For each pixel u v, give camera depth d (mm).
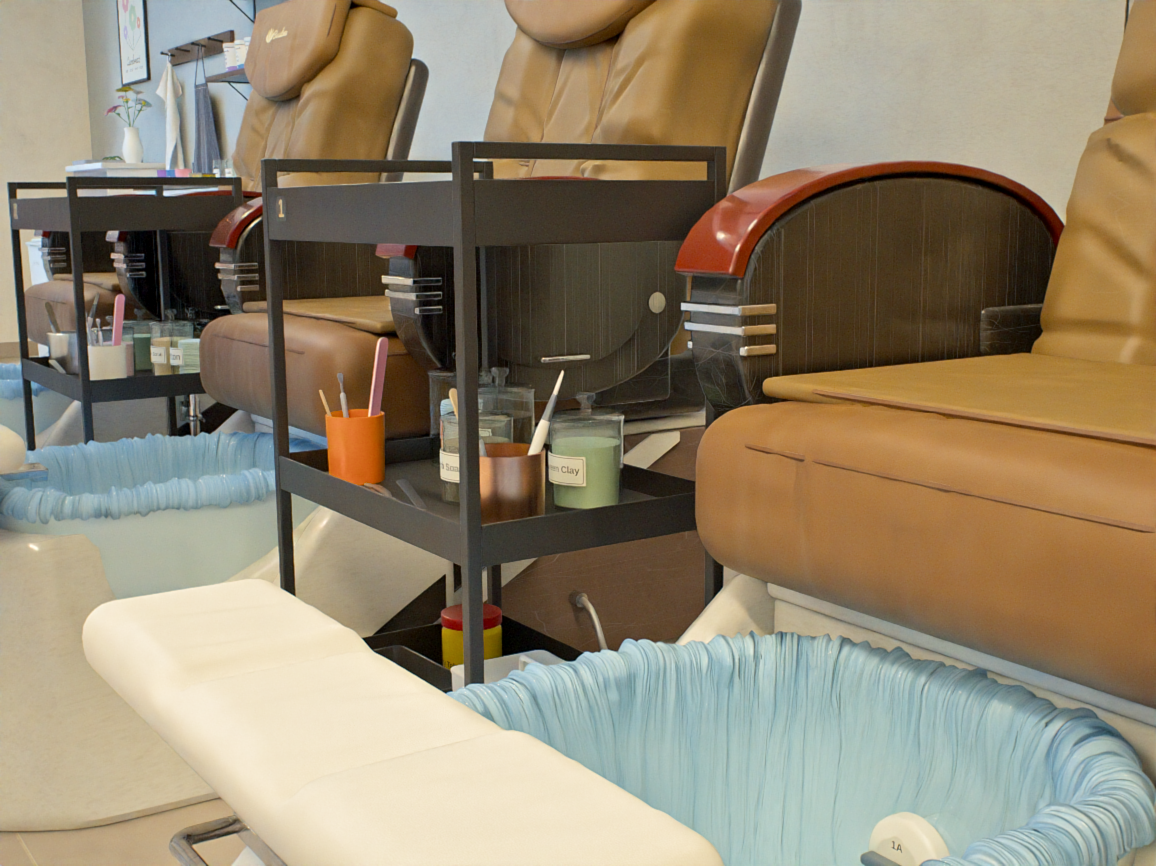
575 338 2055
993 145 2610
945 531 1032
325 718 779
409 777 681
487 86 4126
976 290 1524
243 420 2494
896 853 1103
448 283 1943
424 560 2076
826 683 1227
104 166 6473
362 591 2025
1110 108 1636
